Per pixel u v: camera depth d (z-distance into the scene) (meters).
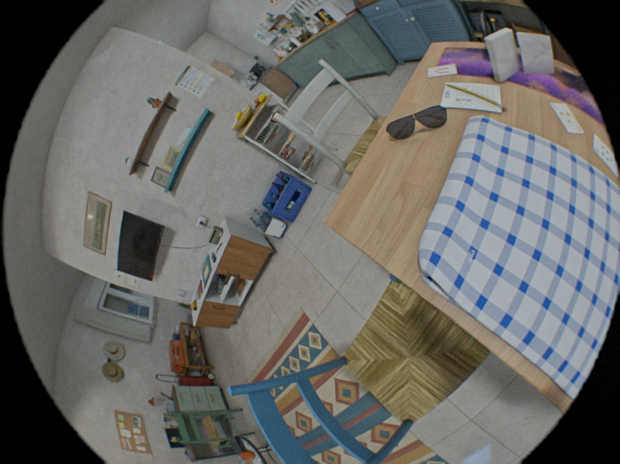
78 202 0.786
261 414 0.294
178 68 0.904
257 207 1.942
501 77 0.172
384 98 1.509
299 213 1.838
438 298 0.233
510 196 0.175
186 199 1.500
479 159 0.213
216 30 2.092
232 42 2.528
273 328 1.568
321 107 2.341
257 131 1.581
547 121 0.110
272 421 0.288
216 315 1.756
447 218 0.229
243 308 2.039
